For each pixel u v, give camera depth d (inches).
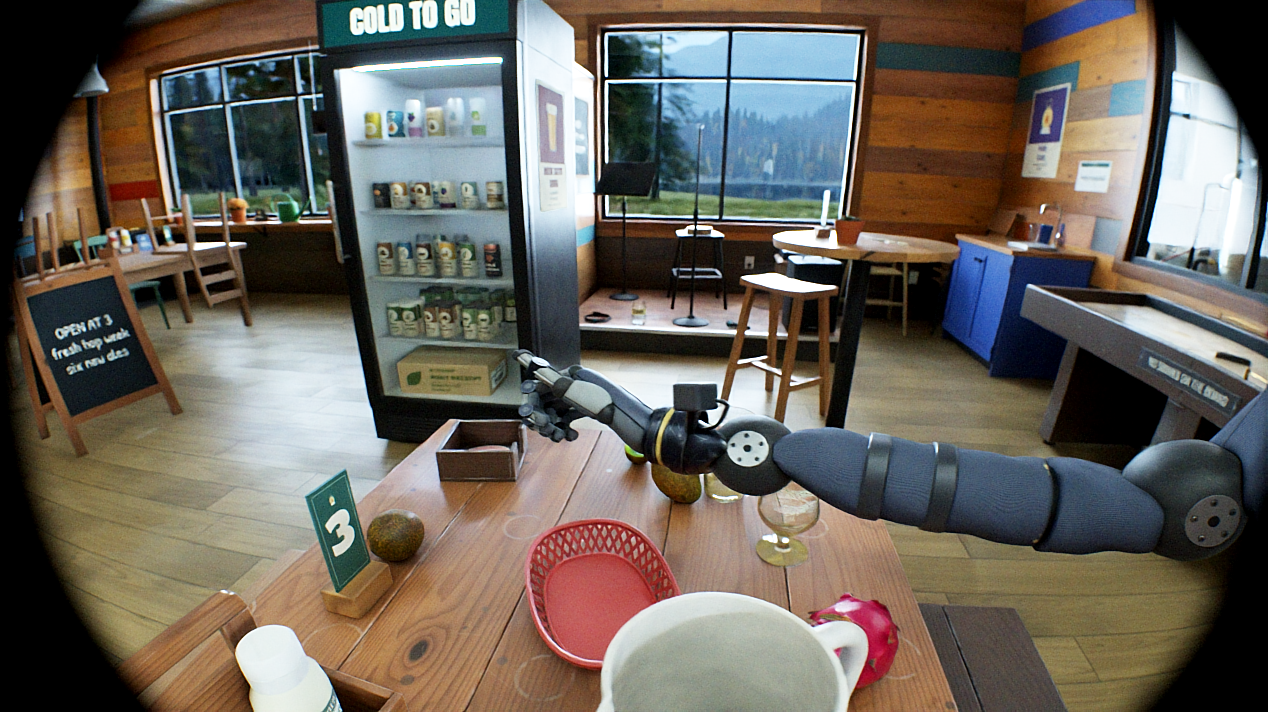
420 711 19.48
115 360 93.83
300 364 135.39
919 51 156.83
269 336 158.44
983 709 30.31
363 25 70.03
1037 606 59.21
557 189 91.43
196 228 210.39
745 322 109.98
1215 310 83.83
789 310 141.65
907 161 169.44
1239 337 75.47
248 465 87.19
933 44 155.52
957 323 154.95
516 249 79.49
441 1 67.83
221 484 81.12
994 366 133.37
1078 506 13.16
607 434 42.60
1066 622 56.34
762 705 16.43
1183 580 60.50
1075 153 127.91
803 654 14.49
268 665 12.88
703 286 193.11
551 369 19.48
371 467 88.56
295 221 197.97
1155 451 13.49
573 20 166.18
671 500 34.15
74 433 84.51
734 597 15.44
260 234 207.63
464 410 90.98
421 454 39.05
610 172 171.56
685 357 145.44
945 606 39.20
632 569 27.78
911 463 15.11
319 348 148.10
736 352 112.09
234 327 167.54
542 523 31.62
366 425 103.38
